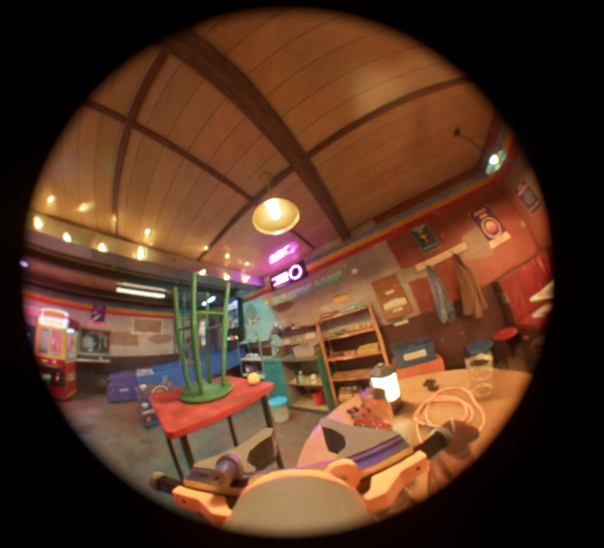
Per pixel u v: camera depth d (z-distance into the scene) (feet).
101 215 2.768
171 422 0.987
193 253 6.461
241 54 1.003
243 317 11.578
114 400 4.129
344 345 6.341
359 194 5.158
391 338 5.148
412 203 5.557
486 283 2.989
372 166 3.952
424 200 5.168
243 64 1.203
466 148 2.539
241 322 11.009
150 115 1.442
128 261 4.196
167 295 10.595
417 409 0.667
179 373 5.870
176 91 1.270
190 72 1.038
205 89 1.466
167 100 1.350
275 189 4.394
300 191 4.659
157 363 9.828
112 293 7.375
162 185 3.083
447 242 4.342
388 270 5.887
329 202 4.788
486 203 3.037
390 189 5.007
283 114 2.354
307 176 3.681
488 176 2.720
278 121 2.222
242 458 0.165
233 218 5.135
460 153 2.854
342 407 1.159
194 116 1.900
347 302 6.789
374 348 4.740
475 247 3.462
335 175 4.222
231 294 12.714
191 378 6.235
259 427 4.385
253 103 1.791
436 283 4.121
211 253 6.859
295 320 8.421
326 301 7.501
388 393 0.874
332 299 7.318
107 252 3.364
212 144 2.633
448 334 3.704
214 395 1.776
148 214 3.711
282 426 4.331
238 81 1.342
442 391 0.694
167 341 11.608
